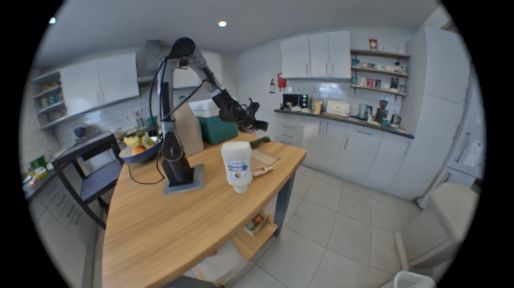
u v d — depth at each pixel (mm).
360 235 606
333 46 1039
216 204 266
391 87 790
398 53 526
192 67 272
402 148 664
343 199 1059
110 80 774
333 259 515
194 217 223
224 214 239
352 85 1161
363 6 441
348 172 1251
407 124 663
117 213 168
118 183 280
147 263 96
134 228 153
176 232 178
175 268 107
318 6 719
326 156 1445
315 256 586
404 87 682
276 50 1903
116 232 121
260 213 824
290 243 744
